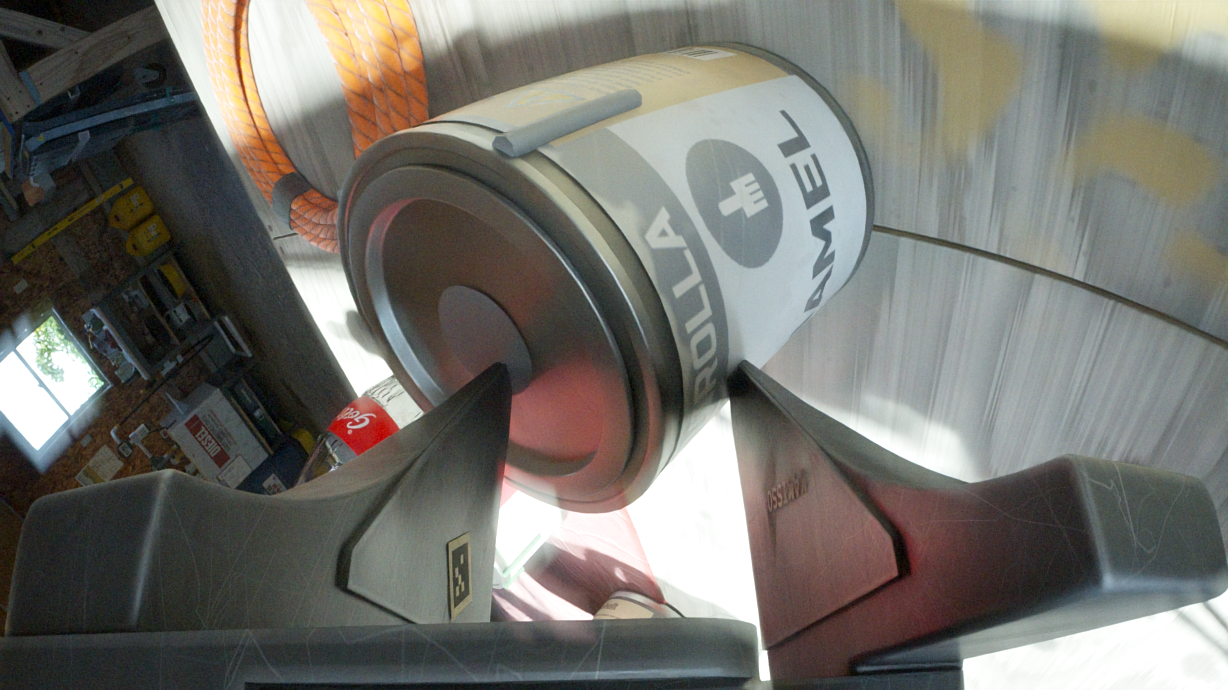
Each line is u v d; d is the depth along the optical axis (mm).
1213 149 73
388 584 71
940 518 54
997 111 103
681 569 423
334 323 430
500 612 851
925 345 181
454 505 98
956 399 190
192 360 3960
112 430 3406
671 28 127
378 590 68
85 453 3414
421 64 170
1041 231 123
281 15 165
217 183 2061
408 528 77
